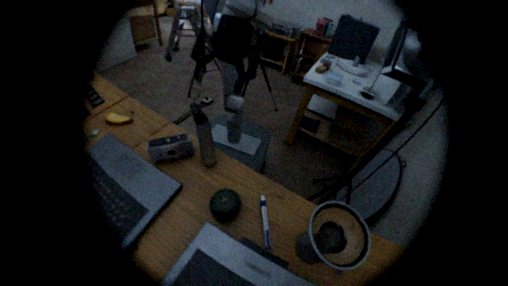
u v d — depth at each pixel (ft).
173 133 1.715
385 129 3.497
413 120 2.981
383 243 1.221
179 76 7.048
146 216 1.072
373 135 4.826
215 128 3.779
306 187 4.217
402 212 2.165
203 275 0.807
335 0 6.652
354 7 6.468
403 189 2.411
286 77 8.531
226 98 2.736
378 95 3.392
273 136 5.334
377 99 3.404
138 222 1.029
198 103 5.920
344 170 4.799
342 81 3.720
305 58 7.641
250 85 7.381
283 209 1.341
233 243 0.958
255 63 1.212
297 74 7.723
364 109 3.521
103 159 1.294
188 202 1.254
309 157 4.947
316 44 7.037
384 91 3.231
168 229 1.089
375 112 3.434
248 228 1.196
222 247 0.932
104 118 1.688
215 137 3.590
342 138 4.889
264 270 0.878
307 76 3.571
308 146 5.265
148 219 1.062
